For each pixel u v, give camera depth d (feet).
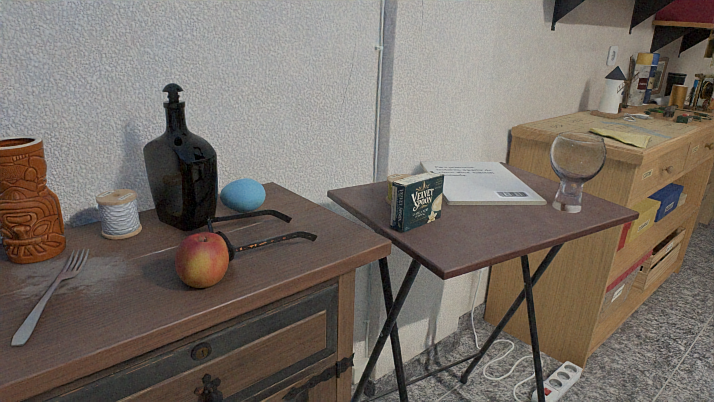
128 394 1.741
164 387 1.826
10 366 1.461
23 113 2.218
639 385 4.984
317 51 3.236
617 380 5.057
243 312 1.923
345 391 2.694
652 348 5.579
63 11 2.200
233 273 2.066
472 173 3.763
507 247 2.614
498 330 4.383
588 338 5.005
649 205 5.885
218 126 2.922
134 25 2.430
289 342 2.213
